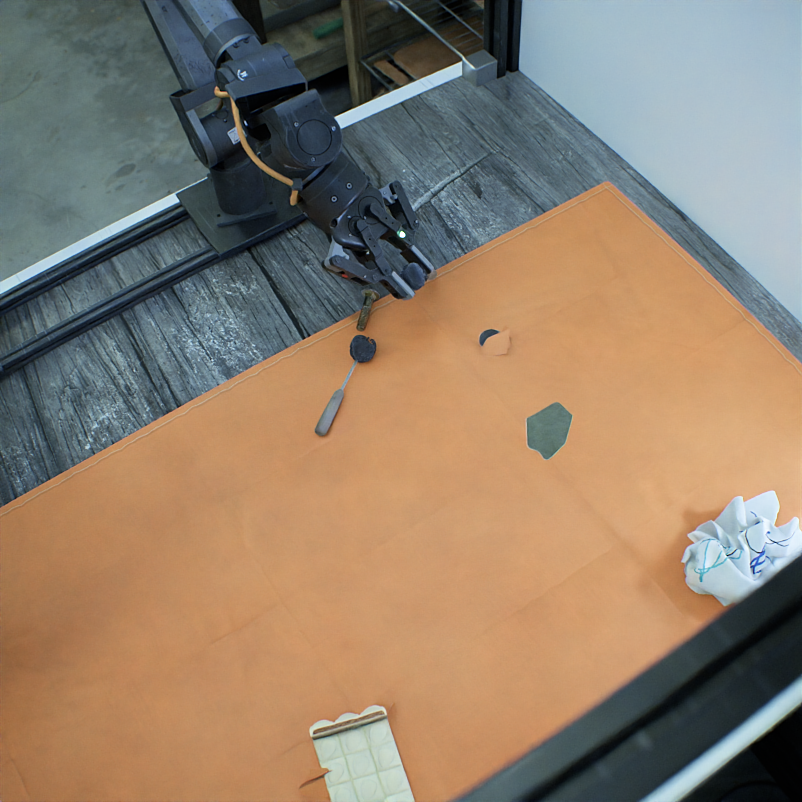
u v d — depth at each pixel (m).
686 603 0.989
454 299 1.212
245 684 0.967
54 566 1.044
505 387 1.141
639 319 1.185
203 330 1.206
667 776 0.327
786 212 1.094
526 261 1.240
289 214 1.267
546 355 1.162
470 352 1.167
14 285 1.268
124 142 2.602
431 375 1.154
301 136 0.928
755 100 1.040
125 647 0.992
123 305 1.224
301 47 2.427
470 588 1.012
